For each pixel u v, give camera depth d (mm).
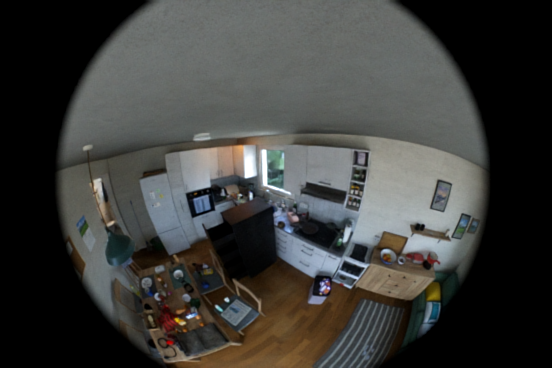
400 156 1035
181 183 2124
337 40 92
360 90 242
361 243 1556
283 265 2117
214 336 399
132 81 87
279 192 2747
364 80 185
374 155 1304
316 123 917
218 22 60
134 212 1660
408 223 999
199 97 310
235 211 1660
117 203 1317
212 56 134
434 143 438
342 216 1787
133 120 271
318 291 1201
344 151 1299
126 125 276
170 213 1932
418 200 885
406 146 943
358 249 1486
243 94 350
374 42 62
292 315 1093
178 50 86
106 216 1511
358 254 1385
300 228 1928
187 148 2548
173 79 163
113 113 131
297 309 1190
